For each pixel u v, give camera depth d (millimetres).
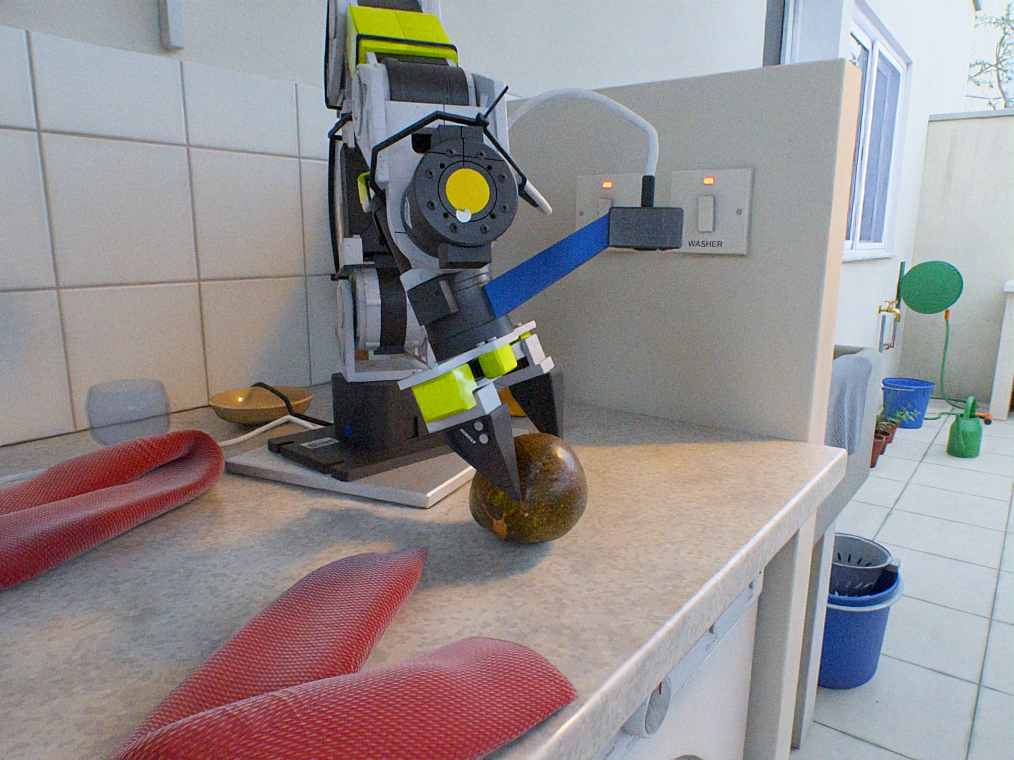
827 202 679
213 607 393
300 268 929
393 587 366
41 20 665
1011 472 3412
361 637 329
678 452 684
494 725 276
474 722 272
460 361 410
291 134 891
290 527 502
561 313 885
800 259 703
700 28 1795
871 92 3566
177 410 820
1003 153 4585
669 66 1688
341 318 605
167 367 804
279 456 623
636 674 348
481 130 375
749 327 745
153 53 751
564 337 889
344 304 594
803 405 725
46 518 456
